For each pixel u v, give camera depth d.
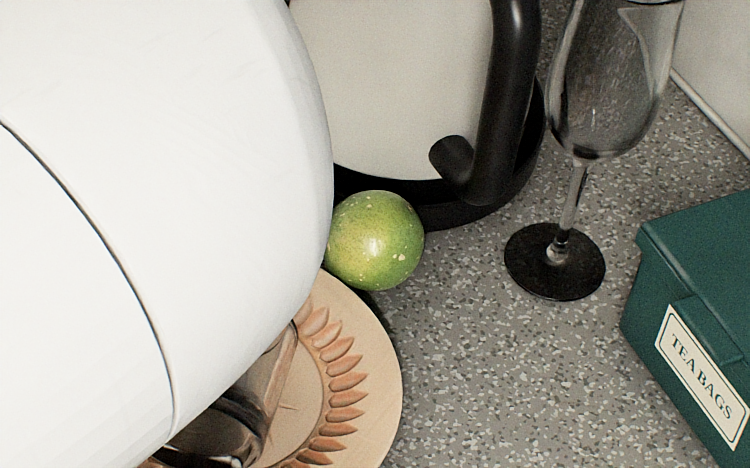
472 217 1.086
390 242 1.011
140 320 0.397
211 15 0.422
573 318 1.053
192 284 0.404
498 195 1.001
